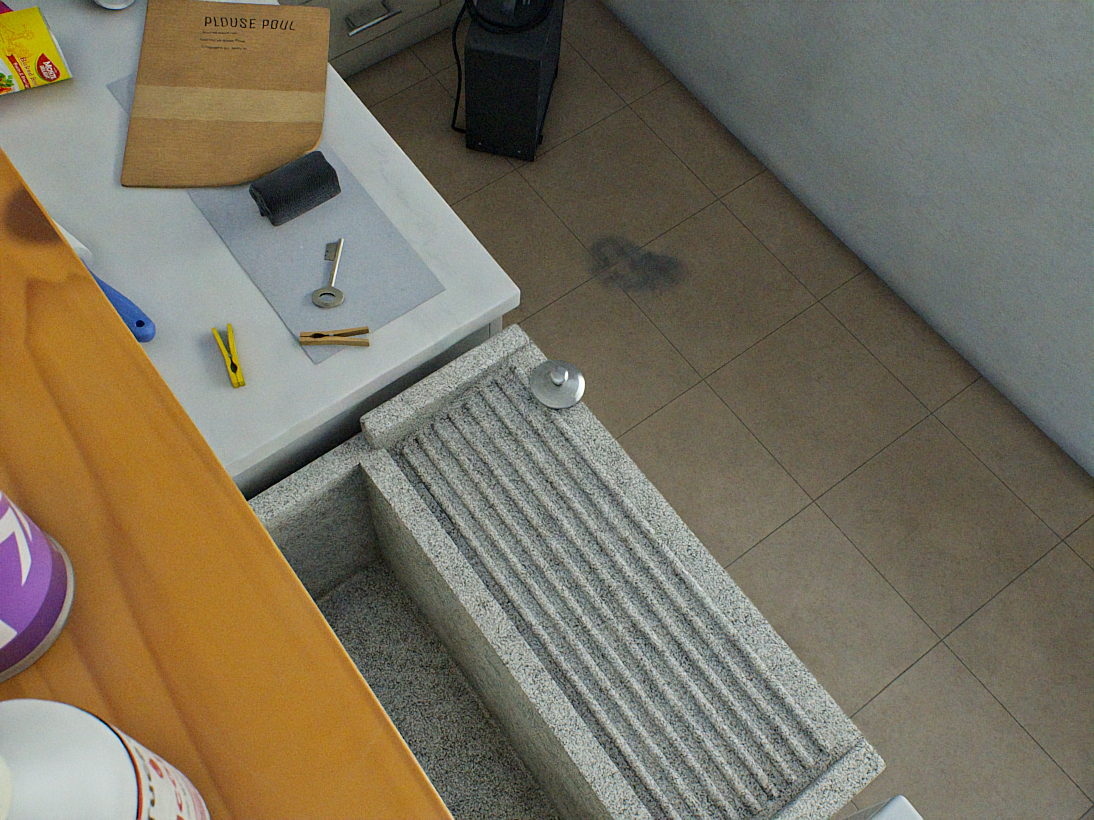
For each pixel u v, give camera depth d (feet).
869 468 6.919
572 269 7.498
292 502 3.606
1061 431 6.986
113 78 4.177
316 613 1.272
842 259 7.668
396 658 4.355
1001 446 7.049
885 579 6.579
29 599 1.162
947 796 6.028
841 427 7.045
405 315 3.779
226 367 3.640
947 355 7.346
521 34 7.128
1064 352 6.613
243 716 1.215
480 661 3.788
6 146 3.998
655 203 7.806
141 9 4.344
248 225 3.907
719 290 7.488
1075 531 6.804
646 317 7.351
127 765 0.890
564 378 3.685
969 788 6.056
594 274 7.489
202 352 3.661
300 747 1.203
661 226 7.714
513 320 7.276
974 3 5.868
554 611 3.486
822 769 3.246
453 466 3.705
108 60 4.215
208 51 4.249
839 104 7.058
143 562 1.290
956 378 7.266
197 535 1.308
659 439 6.925
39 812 0.810
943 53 6.189
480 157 7.903
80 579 1.276
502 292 3.848
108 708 1.212
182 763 1.190
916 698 6.261
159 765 1.010
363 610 4.438
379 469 3.680
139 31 4.292
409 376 3.845
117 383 1.396
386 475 3.671
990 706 6.269
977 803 6.023
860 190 7.311
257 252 3.856
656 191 7.856
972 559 6.675
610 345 7.230
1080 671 6.399
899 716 6.207
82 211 3.892
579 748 3.295
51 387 1.388
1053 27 5.574
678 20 7.994
